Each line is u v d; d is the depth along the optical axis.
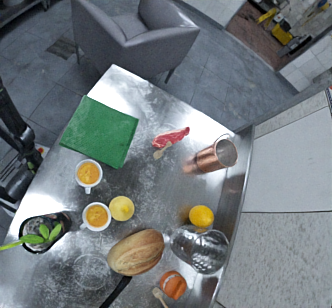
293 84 2.872
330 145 0.272
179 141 0.524
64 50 1.394
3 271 0.247
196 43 2.119
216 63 2.140
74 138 0.399
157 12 1.057
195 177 0.511
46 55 1.269
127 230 0.396
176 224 0.448
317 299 0.164
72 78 1.319
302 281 0.203
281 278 0.240
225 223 0.441
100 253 0.354
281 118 0.451
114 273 0.351
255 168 0.472
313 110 0.345
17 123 0.432
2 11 0.979
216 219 0.487
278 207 0.336
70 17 1.480
